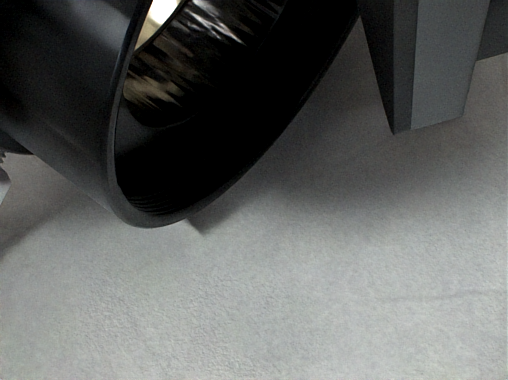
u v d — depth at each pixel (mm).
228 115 97
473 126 98
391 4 50
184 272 93
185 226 96
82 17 55
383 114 100
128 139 78
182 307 92
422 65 58
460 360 86
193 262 94
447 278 90
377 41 66
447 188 94
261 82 99
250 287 92
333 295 90
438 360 86
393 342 87
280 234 94
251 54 92
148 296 93
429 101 66
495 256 90
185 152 93
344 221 94
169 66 92
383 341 88
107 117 59
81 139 63
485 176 95
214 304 91
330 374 87
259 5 91
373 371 86
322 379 86
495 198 93
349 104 101
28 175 101
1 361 91
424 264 91
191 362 89
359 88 102
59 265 95
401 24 51
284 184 97
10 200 100
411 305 89
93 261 95
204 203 91
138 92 87
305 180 97
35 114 65
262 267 93
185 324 91
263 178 98
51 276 95
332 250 93
